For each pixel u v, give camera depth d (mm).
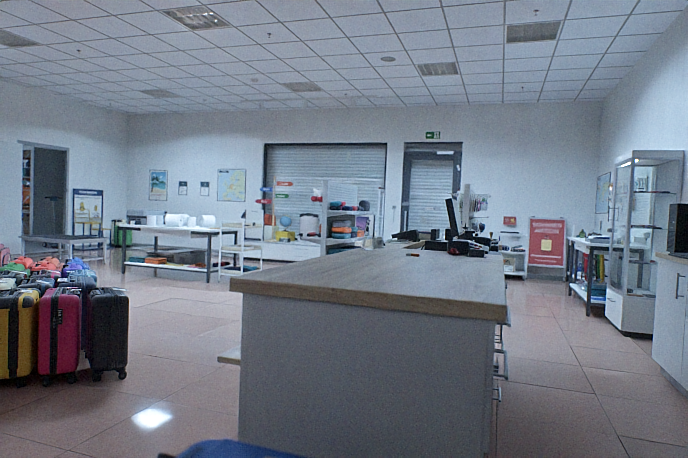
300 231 9447
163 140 11177
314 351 1229
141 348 3573
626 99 6579
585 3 4551
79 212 10261
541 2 4569
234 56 6632
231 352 1418
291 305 1247
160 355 3429
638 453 2279
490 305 1077
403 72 7060
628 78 6533
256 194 10418
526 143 8621
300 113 10038
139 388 2811
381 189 8102
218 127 10689
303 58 6597
